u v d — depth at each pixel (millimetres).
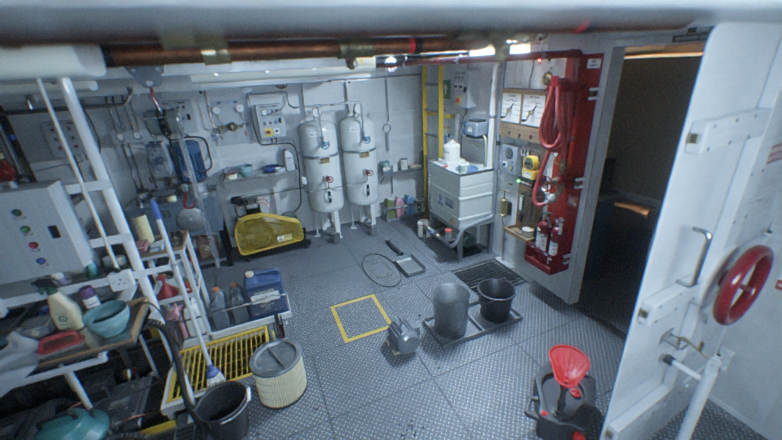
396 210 4641
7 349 1484
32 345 1487
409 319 2818
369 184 4118
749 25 955
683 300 1290
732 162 1197
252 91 3686
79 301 2037
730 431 1862
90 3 81
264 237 3901
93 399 2319
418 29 560
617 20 193
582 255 2720
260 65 1982
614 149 3040
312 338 2675
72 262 1457
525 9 130
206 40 457
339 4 99
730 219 1267
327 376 2335
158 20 109
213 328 2795
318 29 502
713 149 1004
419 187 4909
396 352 2473
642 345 1357
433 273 3419
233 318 2897
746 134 1076
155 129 1844
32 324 1524
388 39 1294
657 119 2682
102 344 1489
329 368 2397
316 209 4061
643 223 3670
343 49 1230
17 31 385
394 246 3872
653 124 2715
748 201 1275
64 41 410
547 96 2564
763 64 1069
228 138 3735
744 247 1525
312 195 4008
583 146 2458
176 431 2035
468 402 2102
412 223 4529
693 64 2406
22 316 1918
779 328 1683
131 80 2569
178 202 3335
